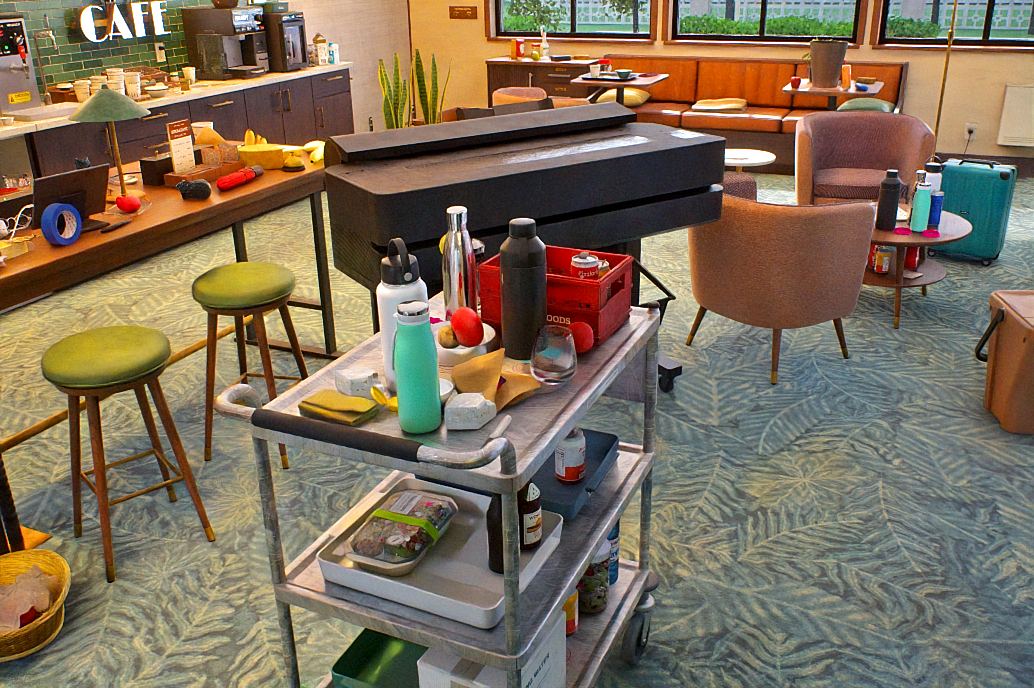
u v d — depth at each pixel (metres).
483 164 3.096
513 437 1.567
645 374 2.124
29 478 3.280
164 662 2.413
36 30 5.319
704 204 3.455
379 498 1.947
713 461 3.297
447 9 8.615
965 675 2.316
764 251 3.650
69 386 2.546
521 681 1.717
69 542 2.917
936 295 4.790
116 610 2.609
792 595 2.612
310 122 6.743
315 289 5.061
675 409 3.671
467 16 8.539
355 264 3.006
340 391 1.729
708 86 7.713
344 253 3.066
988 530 2.880
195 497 2.845
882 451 3.338
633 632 2.318
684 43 7.808
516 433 1.580
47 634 2.473
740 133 7.318
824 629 2.480
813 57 6.469
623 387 2.181
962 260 5.302
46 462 3.382
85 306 4.885
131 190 3.271
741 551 2.806
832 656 2.386
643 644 2.363
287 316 3.351
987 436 3.424
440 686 1.747
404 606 1.706
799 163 5.216
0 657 2.422
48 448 3.478
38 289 2.700
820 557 2.771
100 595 2.672
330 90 6.902
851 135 5.515
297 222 6.325
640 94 7.715
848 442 3.403
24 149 4.750
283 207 6.705
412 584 1.757
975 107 7.108
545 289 1.824
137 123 5.326
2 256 2.547
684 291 4.918
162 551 2.863
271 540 1.718
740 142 7.343
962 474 3.184
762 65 7.508
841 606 2.565
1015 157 7.103
